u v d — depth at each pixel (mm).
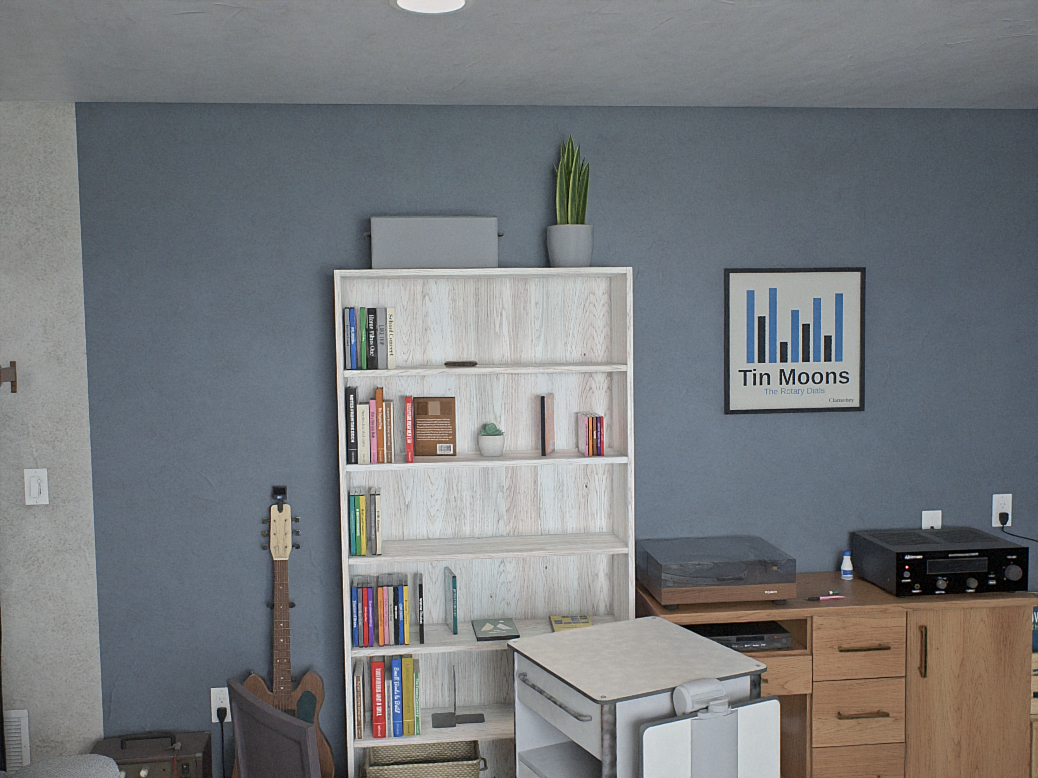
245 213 3269
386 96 3182
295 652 3383
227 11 2299
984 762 3216
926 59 2826
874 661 3153
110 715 3331
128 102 3207
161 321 3263
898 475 3568
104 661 3317
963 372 3568
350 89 3080
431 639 3229
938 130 3498
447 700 3425
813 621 3123
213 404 3299
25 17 2320
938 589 3184
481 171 3340
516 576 3421
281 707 3220
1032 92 3268
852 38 2601
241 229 3271
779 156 3444
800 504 3536
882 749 3176
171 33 2464
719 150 3420
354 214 3306
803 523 3542
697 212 3427
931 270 3529
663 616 3057
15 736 3301
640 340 3436
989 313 3563
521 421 3387
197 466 3307
